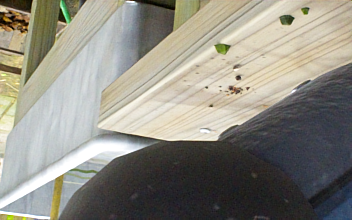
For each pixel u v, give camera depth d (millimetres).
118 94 423
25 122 980
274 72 318
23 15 2314
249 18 265
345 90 52
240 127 53
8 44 2569
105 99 451
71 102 702
